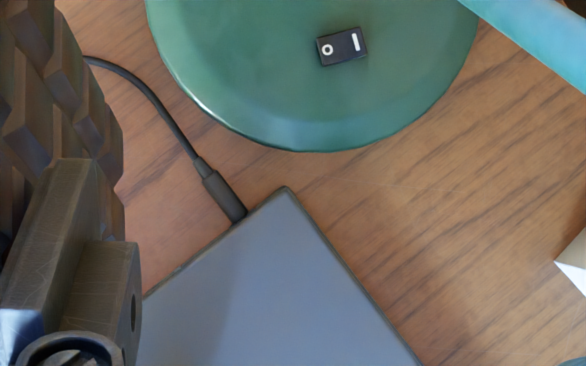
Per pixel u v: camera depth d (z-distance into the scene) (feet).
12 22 0.487
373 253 1.695
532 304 1.734
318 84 1.596
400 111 1.627
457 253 1.714
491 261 1.722
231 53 1.578
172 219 1.651
